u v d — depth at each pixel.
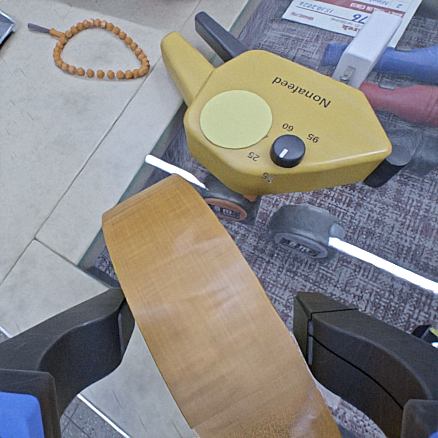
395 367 0.076
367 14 0.291
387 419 0.080
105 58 0.336
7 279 0.256
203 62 0.261
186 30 0.329
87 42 0.351
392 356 0.077
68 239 0.260
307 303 0.106
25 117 0.324
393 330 0.087
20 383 0.060
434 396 0.063
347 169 0.205
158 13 0.348
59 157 0.295
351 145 0.202
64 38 0.351
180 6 0.345
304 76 0.229
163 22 0.340
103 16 0.364
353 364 0.087
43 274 0.252
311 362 0.100
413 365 0.072
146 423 0.198
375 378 0.082
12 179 0.296
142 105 0.301
